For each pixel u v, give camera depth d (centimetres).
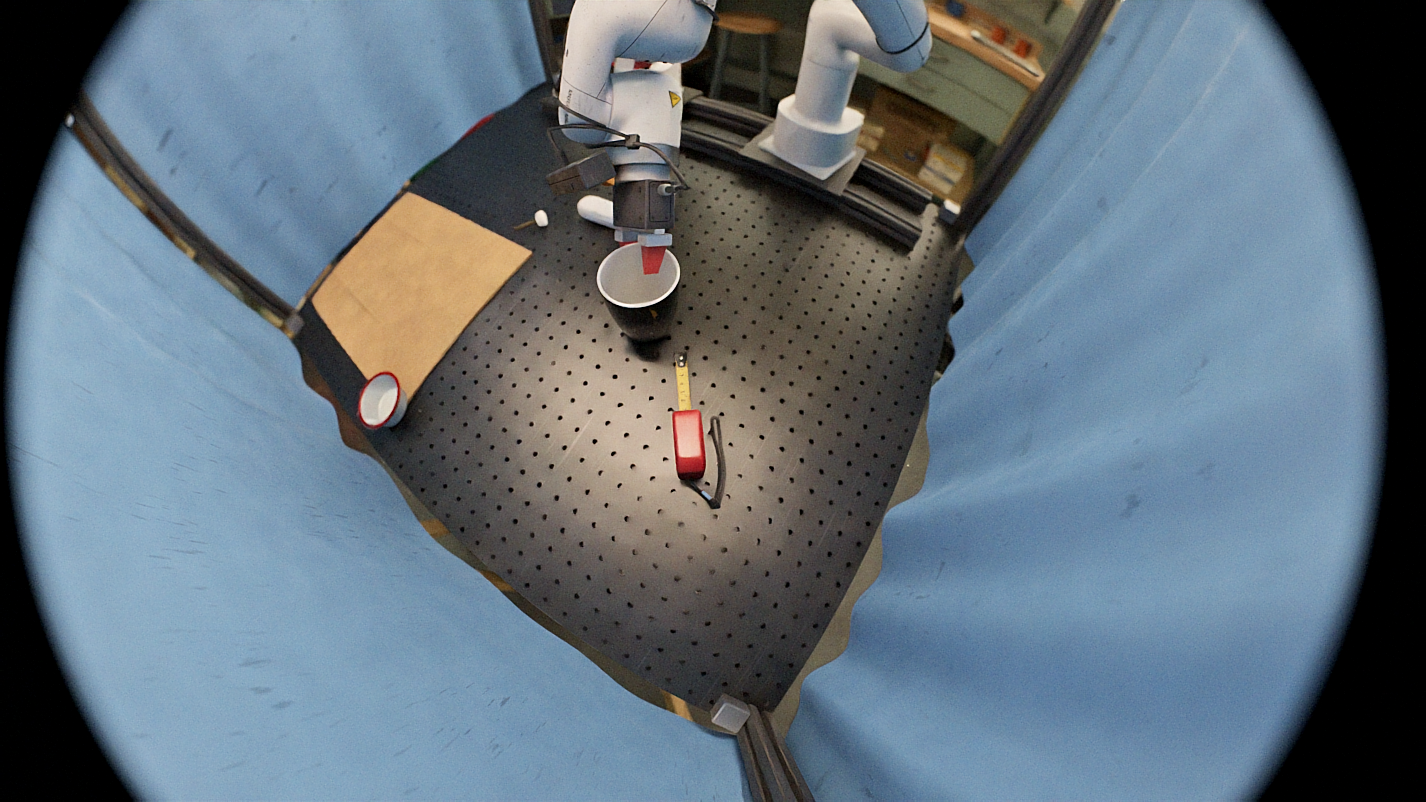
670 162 28.6
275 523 15.3
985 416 31.5
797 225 52.9
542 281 48.6
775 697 31.7
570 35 21.9
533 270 49.3
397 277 49.1
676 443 35.2
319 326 46.6
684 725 29.2
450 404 42.2
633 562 36.8
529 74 67.6
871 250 51.8
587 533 37.7
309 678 8.6
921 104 121.6
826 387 43.8
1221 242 6.1
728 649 33.7
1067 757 6.3
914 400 43.5
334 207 46.1
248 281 33.5
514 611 33.1
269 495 16.8
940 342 46.6
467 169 58.9
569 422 41.8
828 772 20.2
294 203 38.0
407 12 32.5
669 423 42.0
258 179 28.7
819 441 41.5
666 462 41.7
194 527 7.7
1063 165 26.3
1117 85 14.2
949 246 53.4
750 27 109.4
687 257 50.1
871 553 102.2
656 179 32.4
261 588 9.9
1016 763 8.4
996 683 13.6
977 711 13.6
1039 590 14.4
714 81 140.5
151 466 6.2
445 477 39.0
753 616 35.0
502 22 50.6
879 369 44.8
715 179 56.2
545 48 61.4
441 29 41.7
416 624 19.7
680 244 50.9
